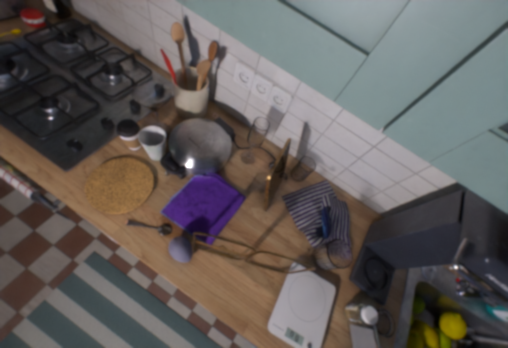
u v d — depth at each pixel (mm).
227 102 913
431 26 196
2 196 1371
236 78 783
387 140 658
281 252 735
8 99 739
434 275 826
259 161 880
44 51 842
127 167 729
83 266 1306
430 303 896
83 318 1202
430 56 211
